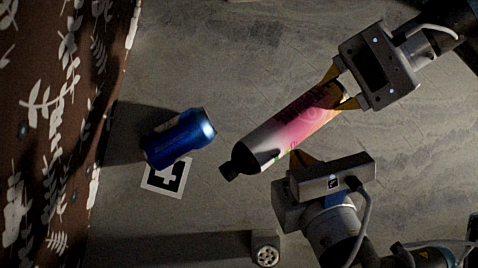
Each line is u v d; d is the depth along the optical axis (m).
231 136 0.735
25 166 0.442
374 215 0.726
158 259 0.730
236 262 0.728
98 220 0.734
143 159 0.736
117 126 0.739
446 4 0.490
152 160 0.672
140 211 0.733
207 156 0.734
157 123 0.738
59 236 0.590
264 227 0.729
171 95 0.739
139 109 0.739
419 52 0.510
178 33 0.742
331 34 0.737
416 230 0.724
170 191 0.733
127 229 0.733
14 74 0.376
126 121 0.739
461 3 0.476
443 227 0.723
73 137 0.572
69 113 0.539
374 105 0.551
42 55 0.425
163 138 0.671
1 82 0.355
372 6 0.738
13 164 0.412
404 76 0.467
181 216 0.732
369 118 0.732
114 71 0.683
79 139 0.597
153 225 0.732
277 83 0.736
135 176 0.735
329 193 0.436
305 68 0.736
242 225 0.730
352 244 0.431
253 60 0.738
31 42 0.394
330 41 0.737
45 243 0.539
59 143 0.527
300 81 0.736
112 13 0.603
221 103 0.737
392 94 0.539
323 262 0.442
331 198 0.449
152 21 0.743
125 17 0.666
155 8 0.744
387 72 0.479
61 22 0.449
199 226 0.731
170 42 0.742
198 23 0.742
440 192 0.725
